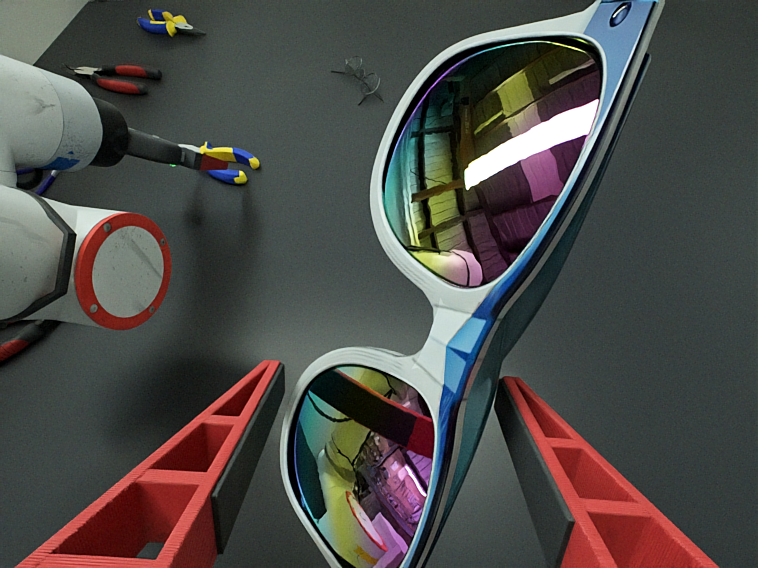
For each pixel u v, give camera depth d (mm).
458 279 79
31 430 411
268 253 507
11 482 387
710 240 478
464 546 339
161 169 598
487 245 76
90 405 421
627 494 68
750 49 658
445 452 76
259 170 585
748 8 717
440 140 86
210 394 419
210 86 697
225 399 85
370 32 755
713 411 382
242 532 354
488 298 73
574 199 68
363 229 518
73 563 51
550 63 78
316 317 457
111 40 793
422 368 81
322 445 99
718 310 433
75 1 850
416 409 82
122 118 387
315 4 820
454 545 340
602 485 73
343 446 93
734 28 689
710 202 506
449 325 78
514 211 74
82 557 52
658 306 439
